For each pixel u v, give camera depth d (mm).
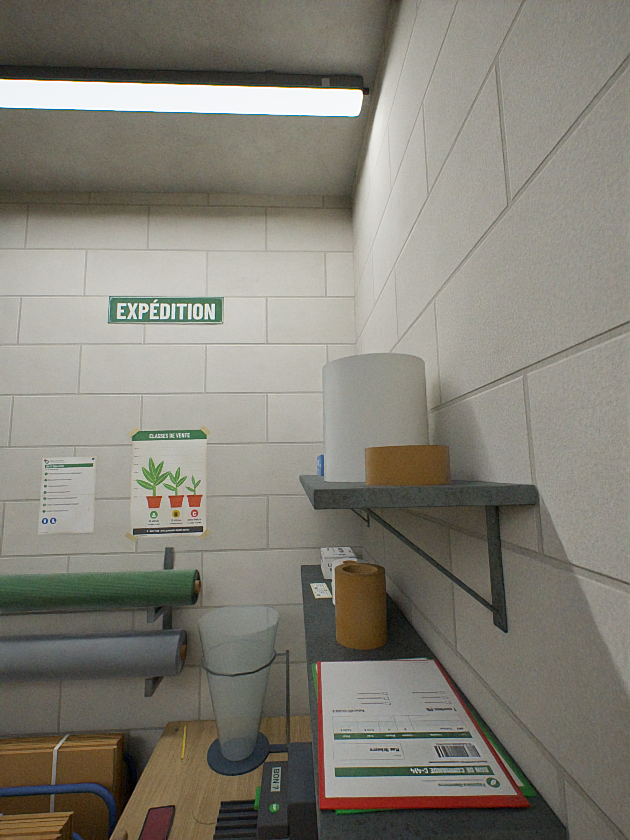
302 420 1583
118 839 867
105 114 1309
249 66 1162
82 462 1521
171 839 945
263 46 1108
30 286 1601
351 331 1640
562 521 387
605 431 332
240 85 1159
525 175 441
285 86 1166
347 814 403
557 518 394
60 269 1616
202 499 1524
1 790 1188
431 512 757
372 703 584
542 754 423
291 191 1686
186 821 993
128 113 1307
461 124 604
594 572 346
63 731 1400
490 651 533
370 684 636
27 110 1290
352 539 1532
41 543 1477
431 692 610
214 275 1644
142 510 1508
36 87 1133
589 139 346
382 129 1120
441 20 678
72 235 1637
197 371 1588
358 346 1572
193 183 1629
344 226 1699
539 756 428
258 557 1507
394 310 1012
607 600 332
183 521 1510
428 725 532
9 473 1504
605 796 337
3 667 1267
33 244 1624
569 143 371
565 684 385
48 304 1595
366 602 778
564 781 388
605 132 328
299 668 1463
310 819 843
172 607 1470
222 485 1535
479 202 549
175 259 1645
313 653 757
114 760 1258
